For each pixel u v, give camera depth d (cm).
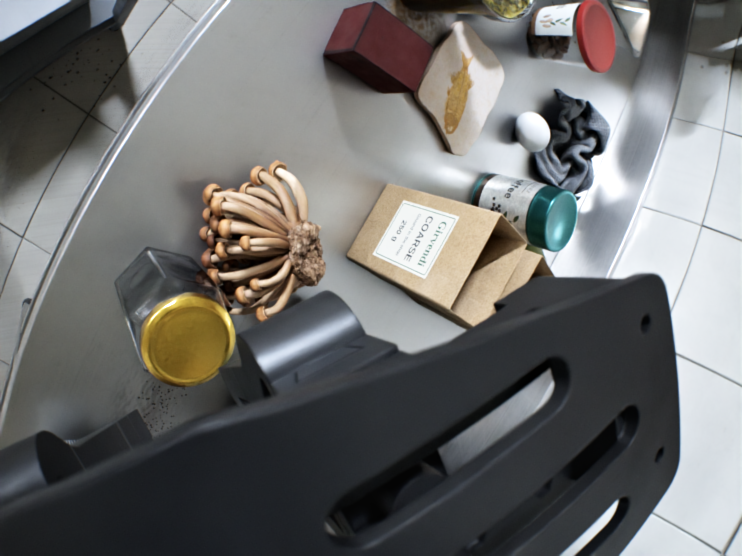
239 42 34.0
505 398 6.5
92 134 92.5
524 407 64.2
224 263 38.5
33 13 56.2
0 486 5.6
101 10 71.7
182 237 36.6
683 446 47.4
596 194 71.0
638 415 5.7
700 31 67.1
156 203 34.5
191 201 36.2
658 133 66.5
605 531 5.9
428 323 57.8
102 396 35.9
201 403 42.3
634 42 57.4
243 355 8.6
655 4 75.0
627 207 66.1
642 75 72.8
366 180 45.7
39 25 60.9
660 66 70.3
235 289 36.0
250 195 36.5
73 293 32.2
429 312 57.3
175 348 28.0
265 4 34.0
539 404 63.0
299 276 35.4
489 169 55.9
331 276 46.8
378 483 5.7
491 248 41.8
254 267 34.2
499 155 56.3
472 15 46.9
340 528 8.6
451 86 47.1
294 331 8.0
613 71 68.2
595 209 70.0
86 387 34.8
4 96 65.9
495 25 49.3
